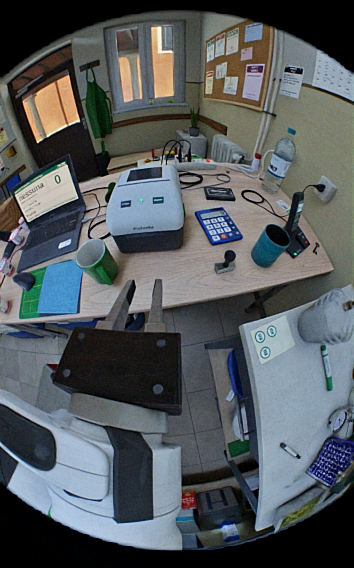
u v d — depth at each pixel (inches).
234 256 13.01
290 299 29.33
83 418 2.00
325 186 13.19
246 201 20.52
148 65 20.83
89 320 30.55
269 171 18.84
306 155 14.88
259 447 7.30
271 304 37.22
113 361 3.47
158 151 51.90
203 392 34.50
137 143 61.25
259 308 43.22
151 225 12.77
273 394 9.08
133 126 51.48
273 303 36.25
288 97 9.41
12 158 33.91
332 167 11.20
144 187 12.29
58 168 14.11
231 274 15.37
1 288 14.65
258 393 9.28
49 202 17.20
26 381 30.94
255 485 10.86
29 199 15.16
